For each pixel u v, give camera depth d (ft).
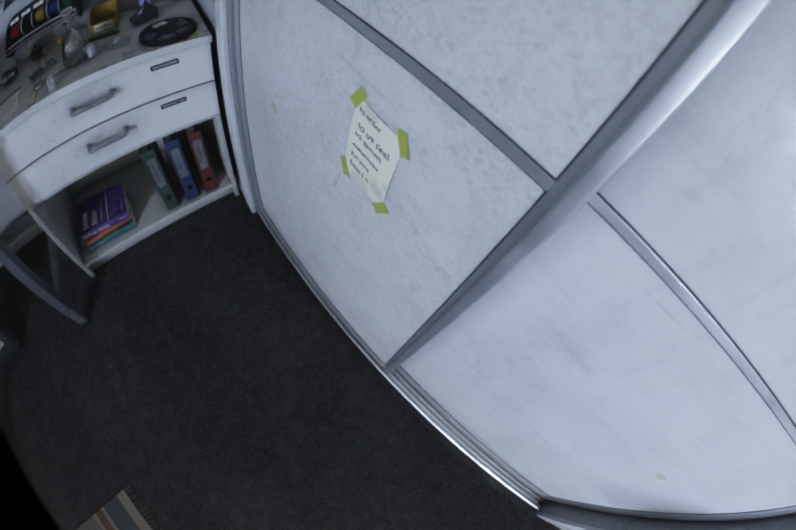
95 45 1.252
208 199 3.354
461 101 0.925
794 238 0.582
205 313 2.699
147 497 1.233
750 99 0.541
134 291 2.330
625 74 0.616
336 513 2.130
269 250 3.501
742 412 0.873
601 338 1.198
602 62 0.635
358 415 2.874
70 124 1.164
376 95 1.167
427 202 1.281
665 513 1.576
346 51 1.155
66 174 1.307
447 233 1.295
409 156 1.215
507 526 2.609
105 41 1.328
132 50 1.441
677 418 1.116
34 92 0.738
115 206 2.216
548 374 1.557
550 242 1.141
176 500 1.416
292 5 1.246
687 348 0.948
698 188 0.723
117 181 2.569
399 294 1.913
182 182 2.772
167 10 1.866
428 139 1.105
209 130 3.282
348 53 1.153
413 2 0.852
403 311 2.013
